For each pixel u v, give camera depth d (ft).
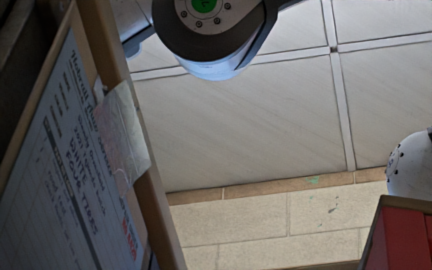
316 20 8.616
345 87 9.008
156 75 8.942
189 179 9.629
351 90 9.026
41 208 1.867
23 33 2.171
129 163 2.471
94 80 2.366
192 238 9.072
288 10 8.562
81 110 2.213
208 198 9.554
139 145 2.495
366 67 8.884
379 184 9.302
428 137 3.797
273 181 9.616
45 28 2.300
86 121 2.241
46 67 2.021
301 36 8.708
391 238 2.403
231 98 9.086
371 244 2.588
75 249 2.038
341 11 8.564
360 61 8.848
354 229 8.815
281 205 9.277
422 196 3.745
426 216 2.513
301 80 8.968
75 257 2.031
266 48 8.781
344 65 8.874
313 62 8.858
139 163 2.509
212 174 9.591
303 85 8.998
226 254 8.803
